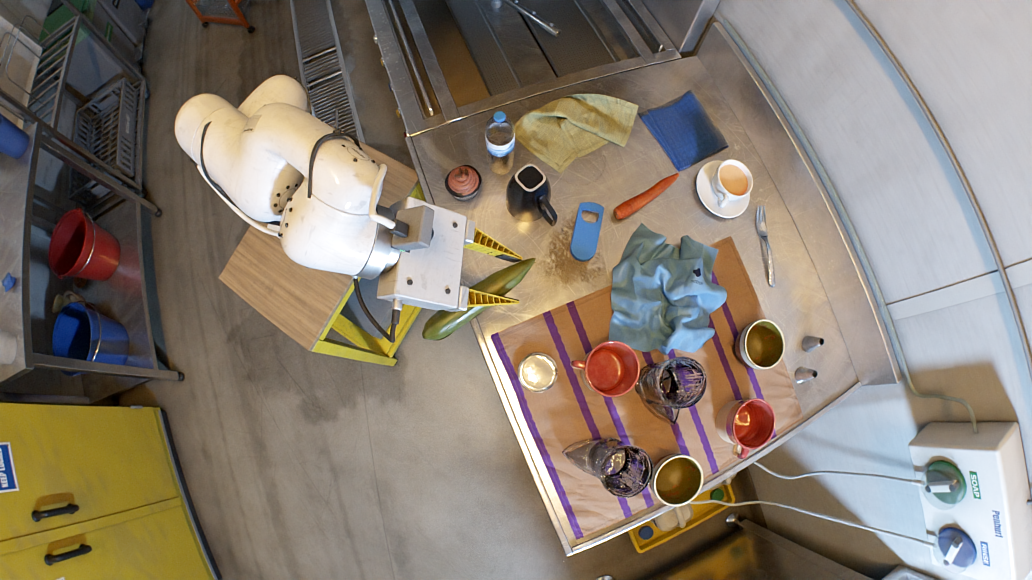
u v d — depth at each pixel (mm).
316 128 395
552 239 833
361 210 400
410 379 1630
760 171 884
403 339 1668
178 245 1742
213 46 2051
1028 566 318
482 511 1508
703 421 750
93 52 1557
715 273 822
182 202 1798
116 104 1811
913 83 468
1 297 801
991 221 405
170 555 1117
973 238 444
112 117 1789
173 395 1566
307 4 2123
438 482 1533
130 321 1447
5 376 741
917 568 620
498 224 839
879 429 740
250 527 1441
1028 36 264
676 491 692
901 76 473
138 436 1259
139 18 2010
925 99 458
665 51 961
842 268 745
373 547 1453
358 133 1890
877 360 698
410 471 1540
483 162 871
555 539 1483
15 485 639
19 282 816
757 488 1403
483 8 1099
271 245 942
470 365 1649
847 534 892
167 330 1639
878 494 759
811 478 1043
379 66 1987
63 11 1394
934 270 536
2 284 777
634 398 761
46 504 717
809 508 1074
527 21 1076
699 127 876
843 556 916
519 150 879
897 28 453
